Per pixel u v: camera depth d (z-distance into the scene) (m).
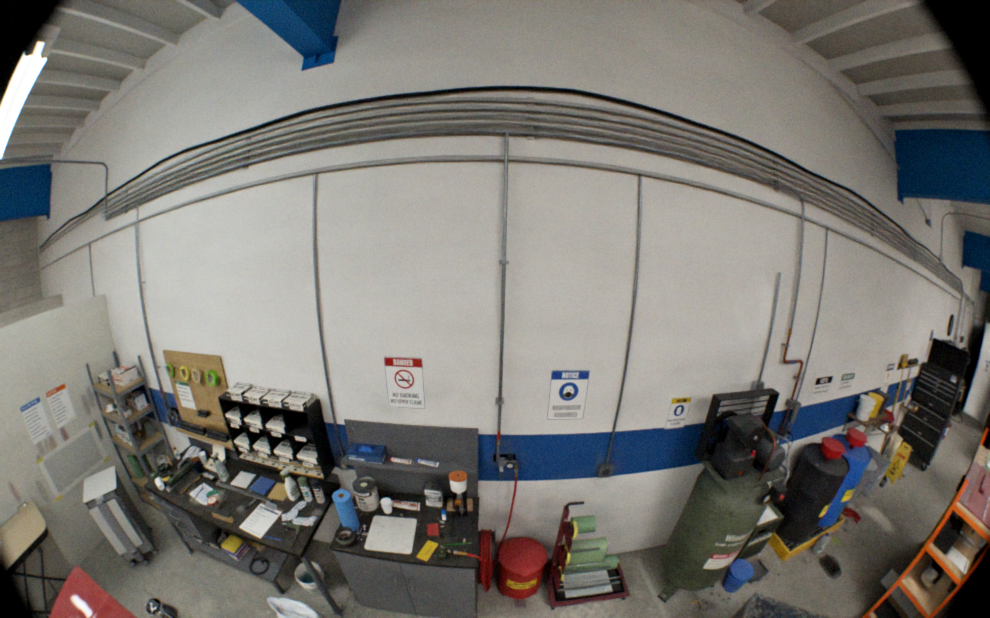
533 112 1.490
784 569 1.631
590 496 2.169
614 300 1.782
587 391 1.927
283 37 1.049
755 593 1.072
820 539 1.609
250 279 1.737
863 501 1.847
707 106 1.436
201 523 1.573
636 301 1.782
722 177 1.563
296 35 1.072
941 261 1.449
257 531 1.478
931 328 1.819
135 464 1.873
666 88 1.424
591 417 1.980
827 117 1.319
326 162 1.563
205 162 1.438
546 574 2.161
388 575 1.588
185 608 1.126
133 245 1.618
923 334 1.847
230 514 1.480
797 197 1.554
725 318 1.806
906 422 2.151
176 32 1.003
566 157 1.574
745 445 1.409
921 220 1.407
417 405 1.952
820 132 1.374
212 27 1.113
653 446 2.056
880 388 2.040
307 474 1.921
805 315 1.795
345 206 1.638
